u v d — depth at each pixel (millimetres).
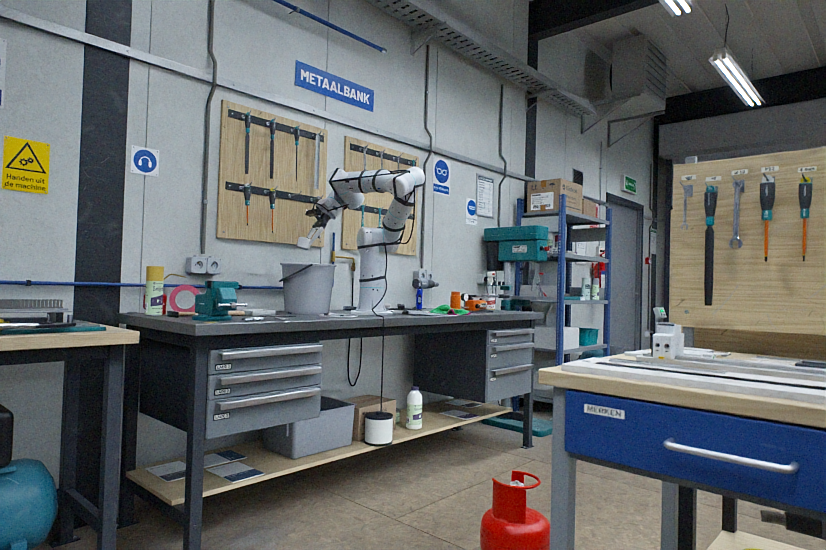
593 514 2530
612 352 5563
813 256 1289
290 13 2991
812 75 6204
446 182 4018
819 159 1288
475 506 2584
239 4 2776
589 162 5821
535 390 4626
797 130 6063
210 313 2025
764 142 6318
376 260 2744
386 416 2761
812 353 1349
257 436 2864
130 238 2392
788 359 1268
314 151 3107
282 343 2166
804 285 1298
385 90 3551
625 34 5469
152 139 2460
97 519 1865
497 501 2016
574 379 972
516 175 4699
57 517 2123
